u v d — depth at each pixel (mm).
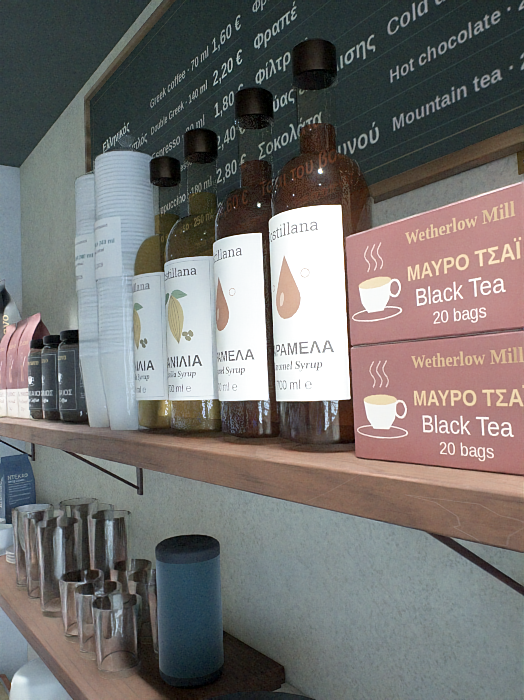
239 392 483
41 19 1099
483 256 304
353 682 651
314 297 413
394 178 574
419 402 338
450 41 531
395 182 573
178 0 953
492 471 301
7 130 1563
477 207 306
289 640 744
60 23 1114
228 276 492
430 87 549
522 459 287
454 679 544
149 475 1075
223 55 843
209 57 874
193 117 914
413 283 341
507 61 486
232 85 824
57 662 780
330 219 414
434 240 329
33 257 1703
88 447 675
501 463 297
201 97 894
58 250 1510
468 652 532
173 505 999
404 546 592
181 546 725
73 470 1422
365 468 335
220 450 456
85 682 722
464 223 313
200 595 703
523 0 474
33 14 1083
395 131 584
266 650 784
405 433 346
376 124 605
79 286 793
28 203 1747
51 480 1569
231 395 488
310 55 443
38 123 1530
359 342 376
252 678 718
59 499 1513
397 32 581
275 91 743
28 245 1747
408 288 344
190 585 700
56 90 1365
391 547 606
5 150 1692
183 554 702
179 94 951
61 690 980
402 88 576
